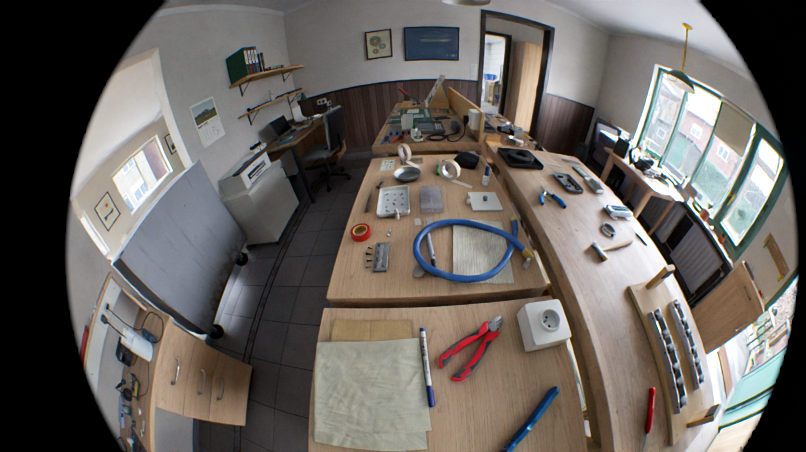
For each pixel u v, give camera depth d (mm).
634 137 1656
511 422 268
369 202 649
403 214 603
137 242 301
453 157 880
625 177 1960
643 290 348
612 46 1209
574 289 382
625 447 147
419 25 1542
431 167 813
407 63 1964
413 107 1456
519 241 542
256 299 1266
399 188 694
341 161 2723
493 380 323
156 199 501
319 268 1474
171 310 556
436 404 299
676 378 182
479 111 804
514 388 309
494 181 744
